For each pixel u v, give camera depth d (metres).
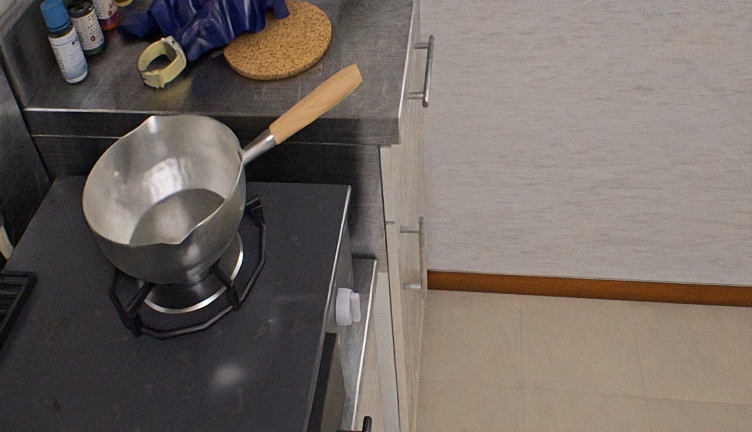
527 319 1.860
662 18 1.425
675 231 1.731
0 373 0.792
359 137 0.990
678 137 1.578
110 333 0.816
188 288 0.845
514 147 1.648
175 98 1.029
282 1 1.157
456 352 1.810
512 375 1.754
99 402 0.757
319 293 0.829
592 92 1.540
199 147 0.890
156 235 0.851
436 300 1.924
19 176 1.038
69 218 0.948
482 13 1.466
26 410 0.758
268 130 0.831
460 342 1.829
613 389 1.709
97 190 0.821
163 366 0.780
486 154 1.670
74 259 0.897
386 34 1.100
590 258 1.817
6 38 0.993
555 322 1.848
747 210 1.668
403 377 1.296
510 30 1.480
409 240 1.321
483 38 1.498
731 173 1.615
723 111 1.527
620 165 1.640
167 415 0.739
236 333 0.801
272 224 0.910
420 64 1.495
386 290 1.168
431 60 1.233
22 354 0.806
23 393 0.772
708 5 1.398
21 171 1.043
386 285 1.161
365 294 1.072
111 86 1.061
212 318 0.807
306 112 0.829
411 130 1.315
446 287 1.936
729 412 1.648
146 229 0.859
